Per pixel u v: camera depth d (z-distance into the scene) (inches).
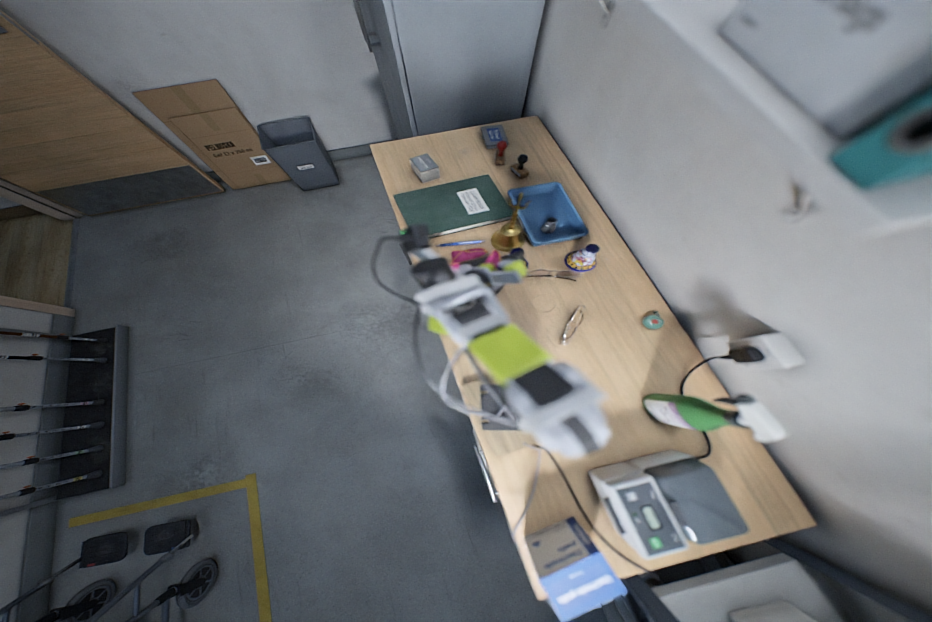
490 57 34.42
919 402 15.65
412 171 36.34
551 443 12.37
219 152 71.01
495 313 15.03
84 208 75.68
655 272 30.22
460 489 54.60
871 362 16.89
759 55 11.38
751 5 11.14
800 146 10.17
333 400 60.70
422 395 60.65
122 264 73.30
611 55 25.82
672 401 22.53
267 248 73.99
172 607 49.49
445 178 35.83
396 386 61.40
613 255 31.60
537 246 32.20
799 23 10.09
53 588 50.76
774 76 11.17
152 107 60.46
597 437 12.13
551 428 12.10
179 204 79.53
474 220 32.54
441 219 32.69
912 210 9.09
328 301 68.53
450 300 15.23
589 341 28.37
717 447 24.92
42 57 46.73
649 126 24.83
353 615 48.60
